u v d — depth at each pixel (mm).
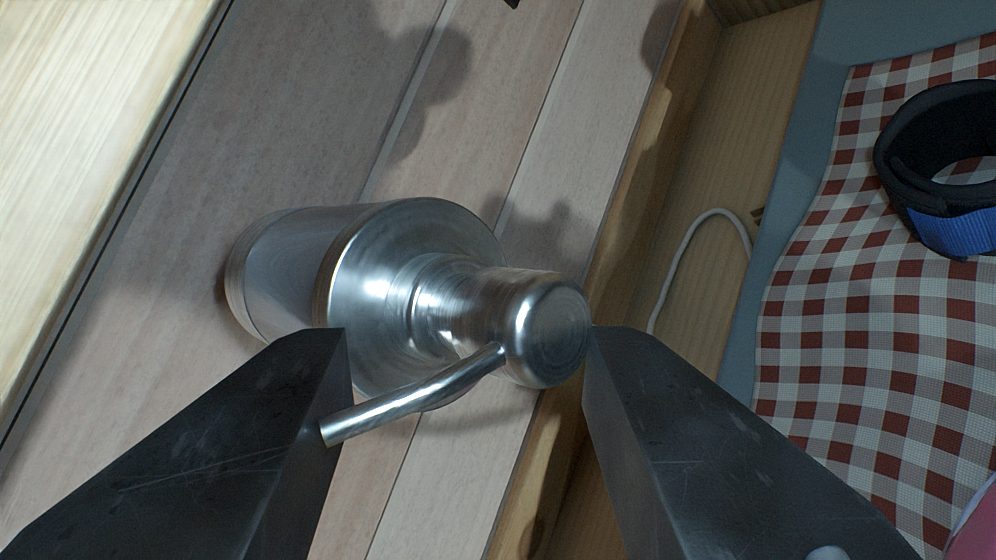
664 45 562
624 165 539
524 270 129
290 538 89
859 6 377
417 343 146
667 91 536
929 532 243
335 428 102
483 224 177
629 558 98
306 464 98
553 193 478
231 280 224
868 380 285
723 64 565
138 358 297
